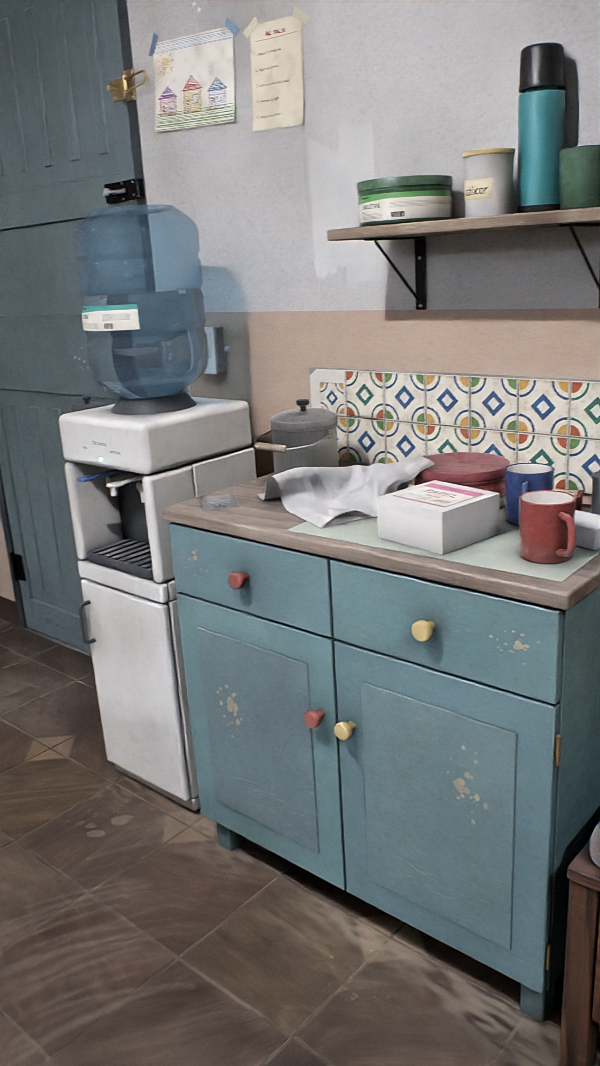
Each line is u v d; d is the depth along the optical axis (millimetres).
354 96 1696
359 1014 1478
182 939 1671
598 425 1538
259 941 1655
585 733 1322
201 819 2038
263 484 1824
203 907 1754
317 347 1930
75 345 2539
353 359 1872
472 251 1620
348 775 1544
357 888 1611
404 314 1756
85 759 2320
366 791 1519
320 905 1739
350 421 1912
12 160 2524
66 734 2452
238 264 2020
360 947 1625
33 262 2588
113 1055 1425
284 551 1499
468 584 1257
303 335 1947
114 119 2173
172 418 1811
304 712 1572
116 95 2141
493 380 1653
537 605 1199
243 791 1764
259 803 1739
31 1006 1532
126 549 2005
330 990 1531
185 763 1996
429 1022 1453
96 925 1720
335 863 1635
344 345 1878
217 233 2038
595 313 1497
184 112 2001
